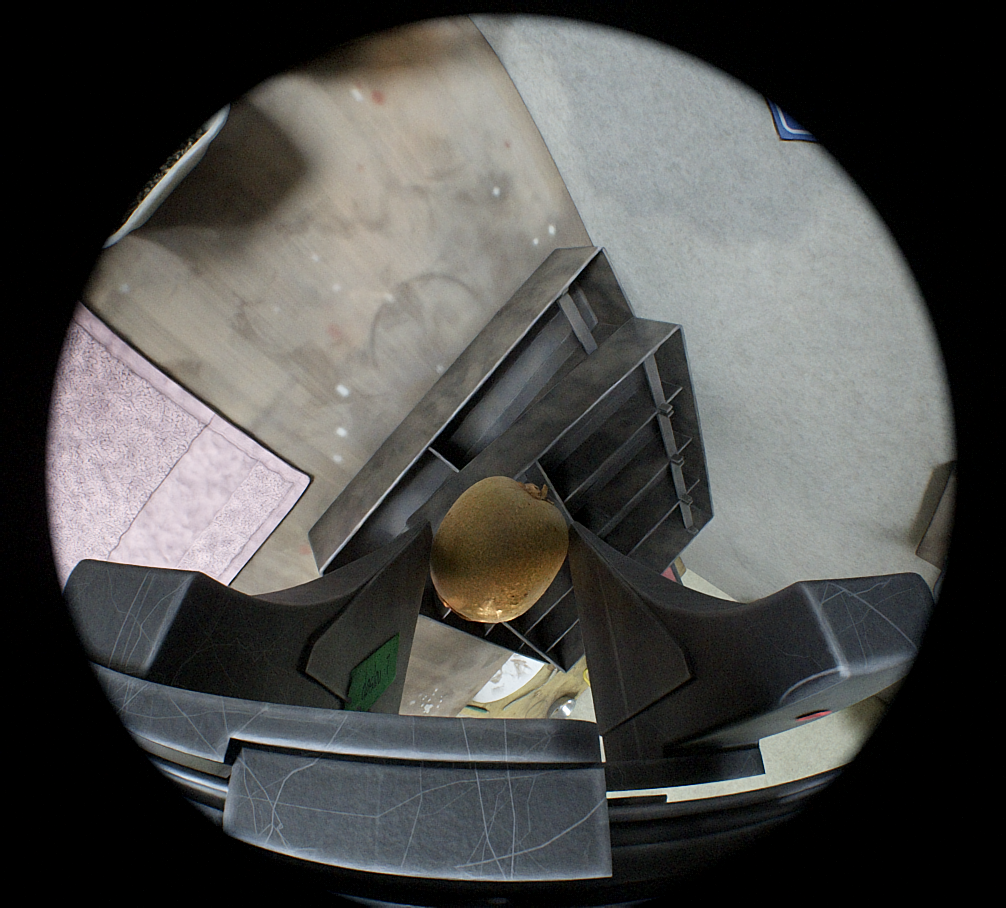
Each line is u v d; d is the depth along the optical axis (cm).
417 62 22.7
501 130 27.6
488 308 33.3
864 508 36.0
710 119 19.8
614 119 24.3
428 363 32.4
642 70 19.7
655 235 30.5
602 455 35.1
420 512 30.2
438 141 25.8
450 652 48.6
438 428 29.0
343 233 25.3
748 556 70.0
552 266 32.5
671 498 45.2
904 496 30.2
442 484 37.2
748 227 24.0
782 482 44.3
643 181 27.1
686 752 6.8
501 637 46.5
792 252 23.0
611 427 36.8
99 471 22.1
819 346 27.0
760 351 32.0
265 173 21.4
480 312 33.0
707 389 41.8
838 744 69.4
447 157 26.6
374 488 29.7
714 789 78.4
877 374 24.6
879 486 32.2
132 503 24.0
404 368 31.5
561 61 22.7
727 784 77.6
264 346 25.5
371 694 8.8
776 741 77.4
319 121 21.6
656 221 29.3
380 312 28.8
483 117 26.6
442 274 30.1
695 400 36.0
